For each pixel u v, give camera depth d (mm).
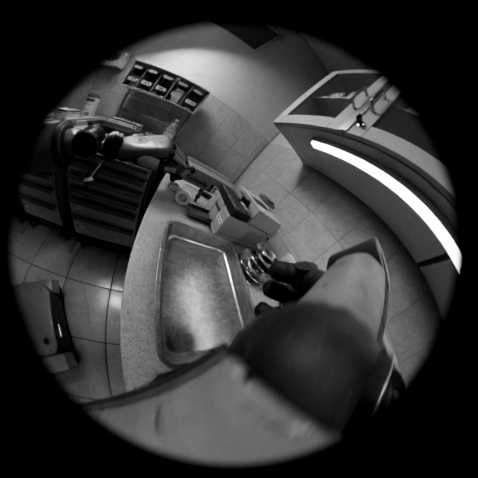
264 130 824
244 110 655
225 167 1054
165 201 367
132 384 62
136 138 213
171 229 285
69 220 450
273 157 850
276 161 814
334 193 459
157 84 269
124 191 478
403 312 133
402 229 169
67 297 332
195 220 409
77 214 416
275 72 357
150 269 207
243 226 405
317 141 283
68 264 435
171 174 399
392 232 232
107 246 799
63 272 376
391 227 227
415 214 94
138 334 122
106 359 314
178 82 311
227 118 694
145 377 82
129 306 140
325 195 497
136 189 527
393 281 202
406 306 130
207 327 202
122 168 408
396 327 134
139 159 240
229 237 428
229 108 625
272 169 831
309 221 550
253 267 393
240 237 445
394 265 211
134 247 208
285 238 640
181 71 282
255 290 368
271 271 129
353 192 365
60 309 217
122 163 371
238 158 1010
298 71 313
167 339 144
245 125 767
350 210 391
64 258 419
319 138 275
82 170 282
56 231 404
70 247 495
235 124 748
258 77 408
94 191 402
